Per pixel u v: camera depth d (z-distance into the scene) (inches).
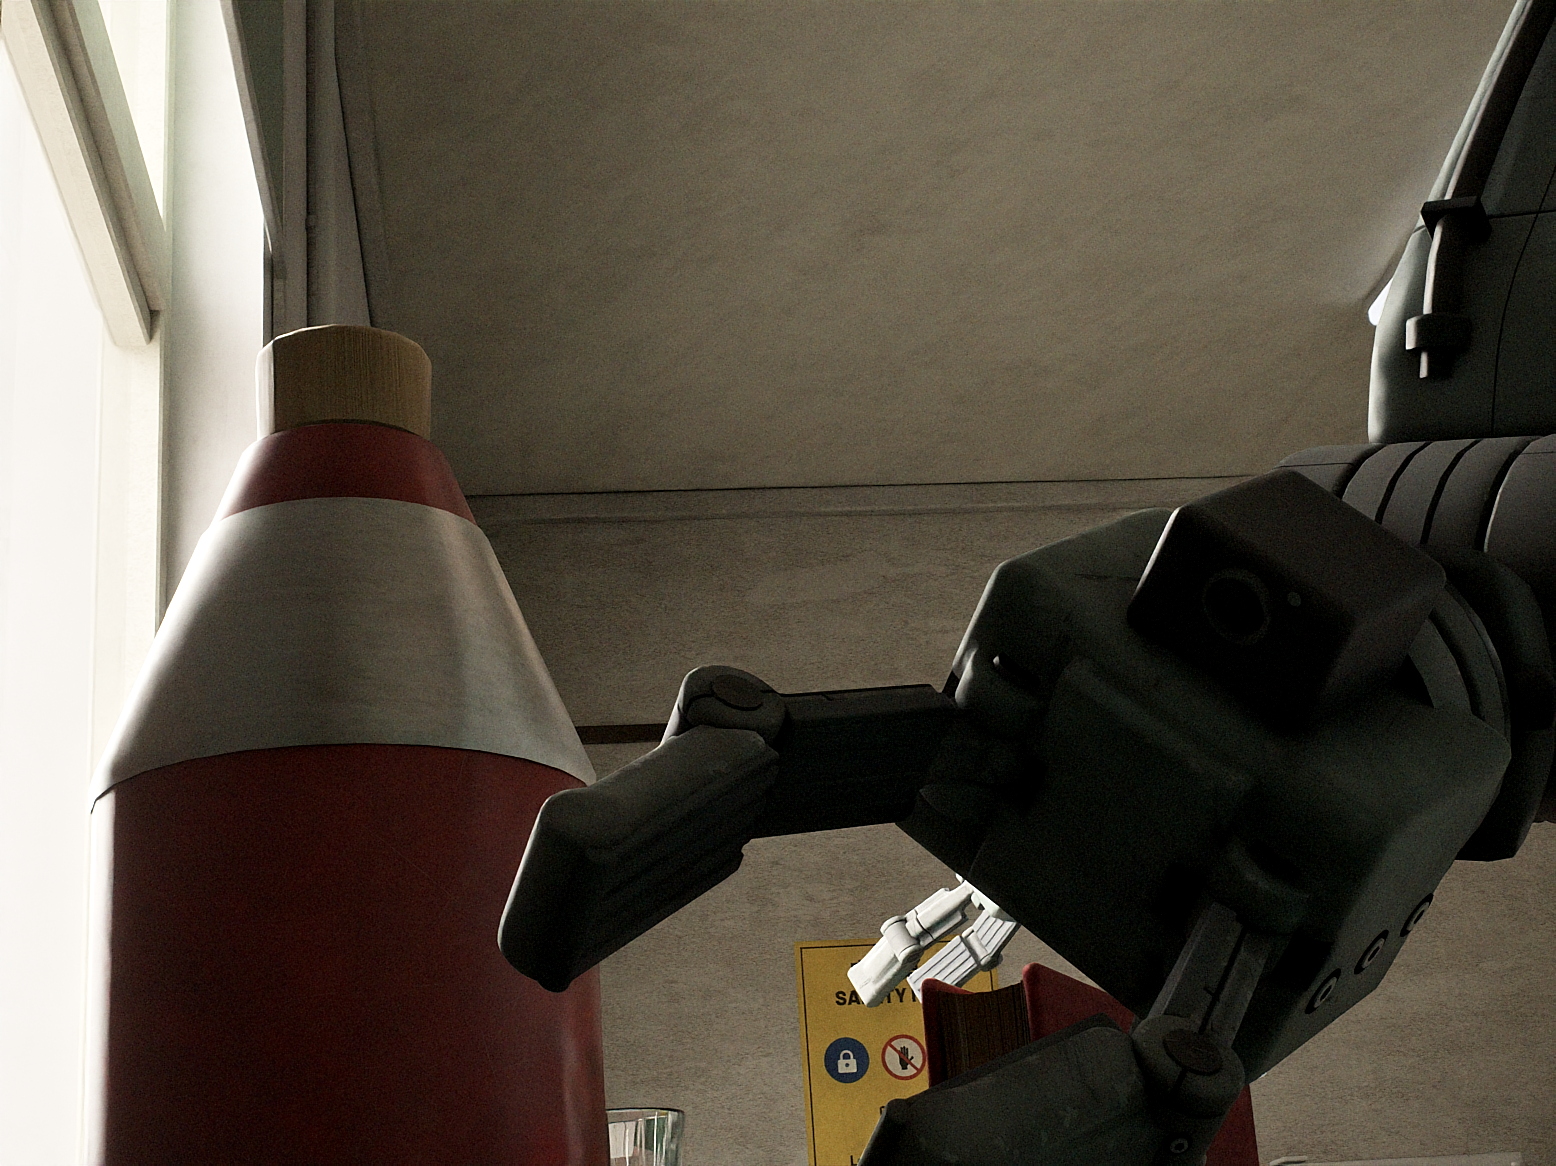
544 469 248.30
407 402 25.82
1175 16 175.87
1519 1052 246.49
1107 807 14.43
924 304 217.85
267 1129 21.53
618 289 211.20
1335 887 13.85
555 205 196.40
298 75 135.99
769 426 241.57
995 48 178.38
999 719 14.70
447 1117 21.85
